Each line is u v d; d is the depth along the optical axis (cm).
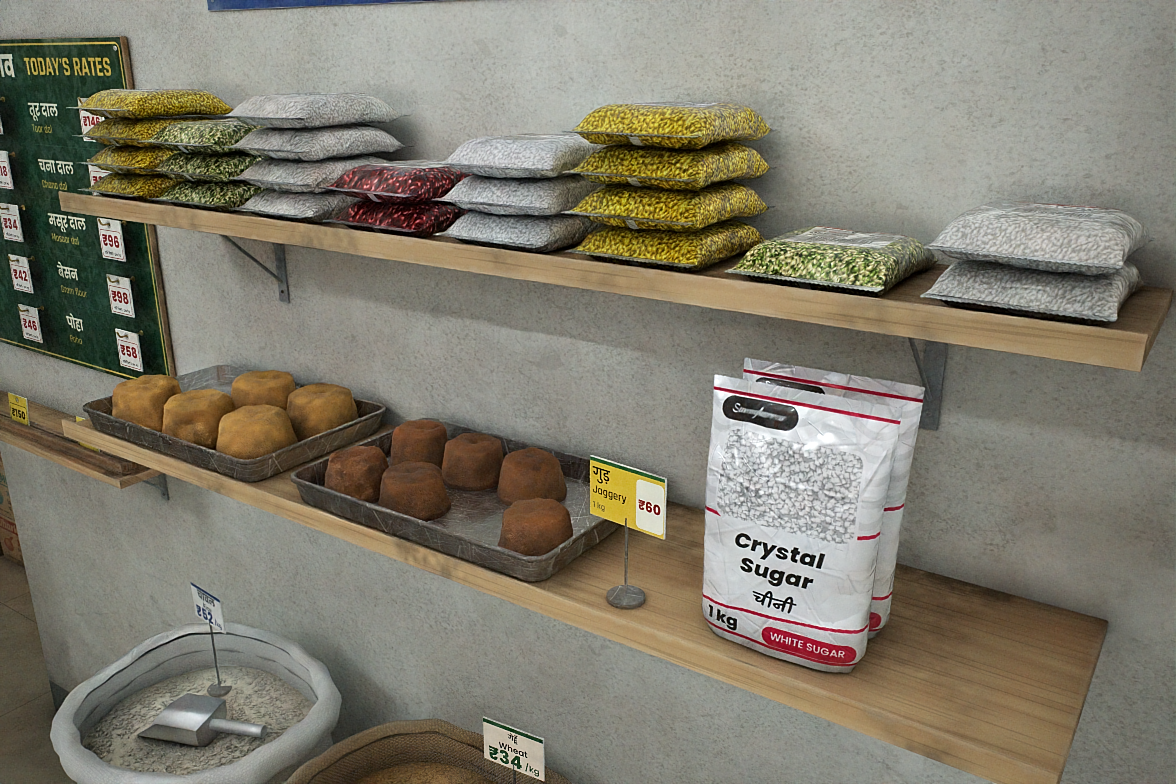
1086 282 79.2
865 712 88.8
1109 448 99.6
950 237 83.4
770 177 112.1
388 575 171.6
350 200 131.5
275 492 135.4
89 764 148.9
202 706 171.5
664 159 97.5
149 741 167.8
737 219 115.8
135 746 166.3
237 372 176.6
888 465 88.9
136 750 165.7
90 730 170.3
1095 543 102.9
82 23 178.0
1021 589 108.7
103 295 196.5
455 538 115.1
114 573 229.4
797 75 107.2
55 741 156.9
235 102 160.4
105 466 190.4
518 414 143.9
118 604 232.5
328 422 150.5
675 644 99.3
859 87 103.8
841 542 90.8
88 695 168.5
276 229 125.8
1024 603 107.5
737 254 106.4
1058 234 79.2
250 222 128.3
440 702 173.1
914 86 100.7
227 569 200.9
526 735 134.3
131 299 185.3
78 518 232.1
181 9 161.7
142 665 178.5
